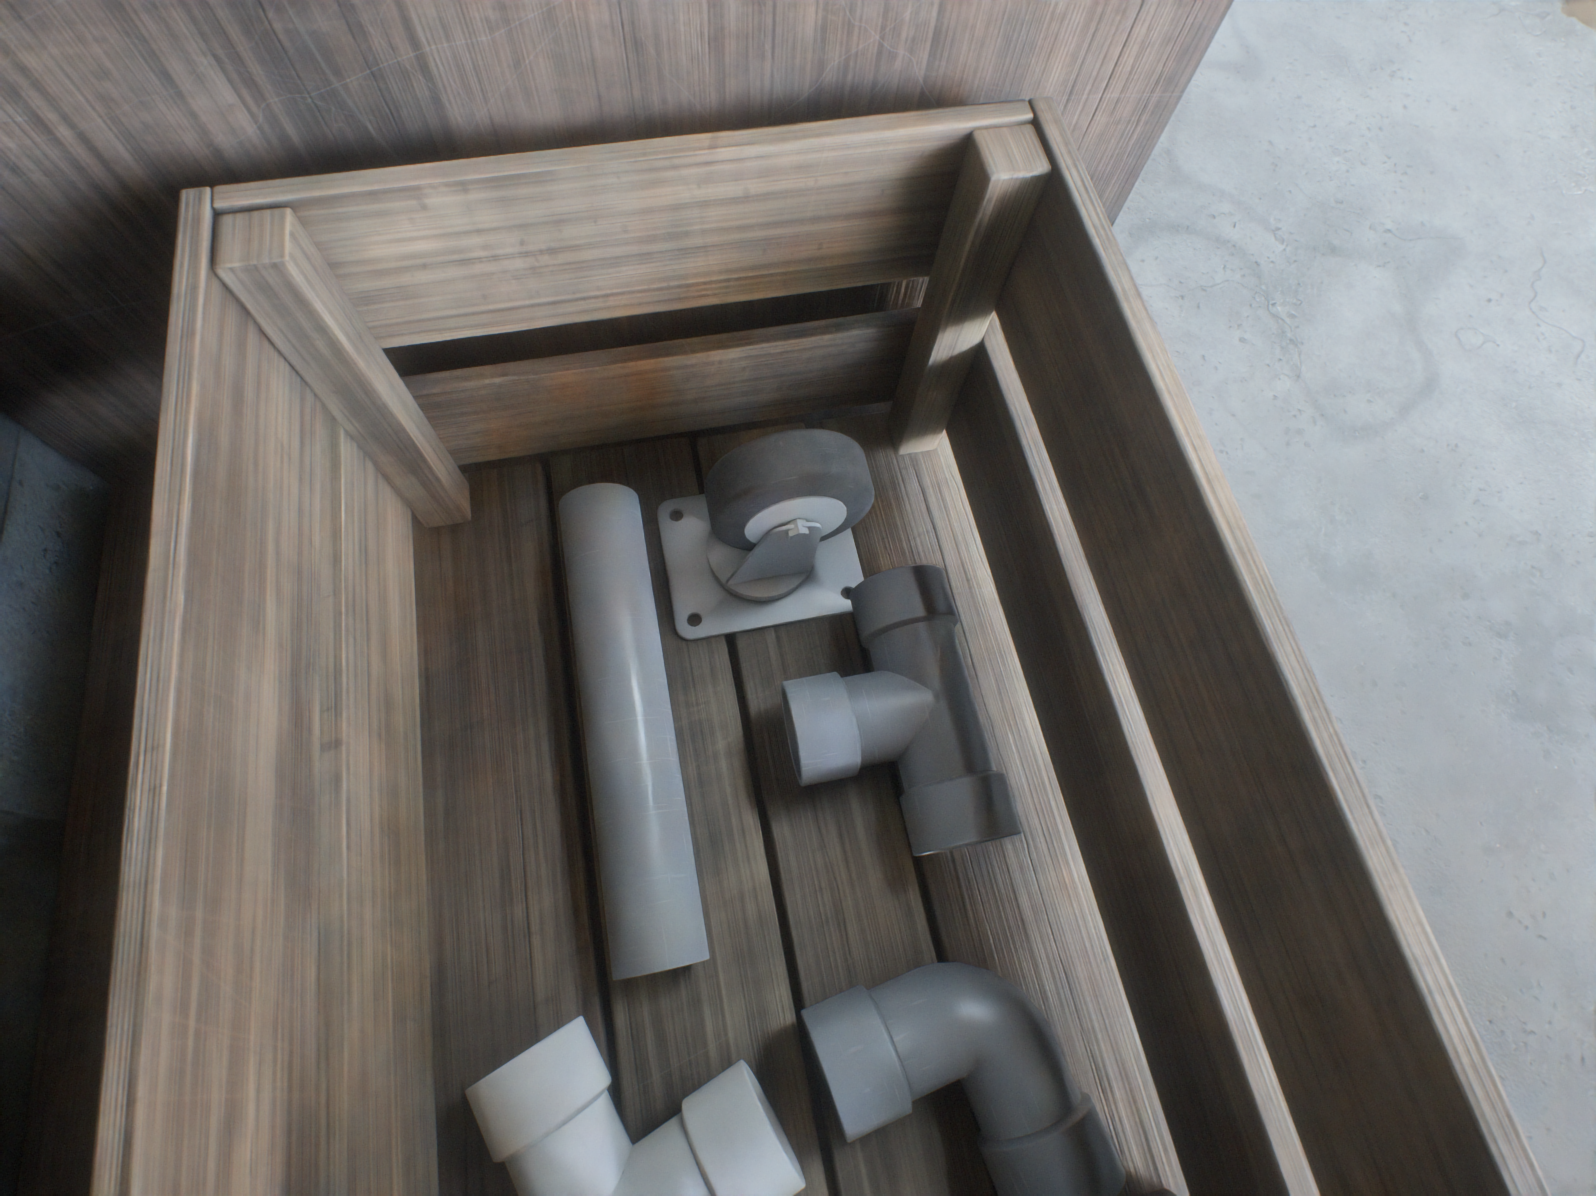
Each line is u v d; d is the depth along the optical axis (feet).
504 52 0.881
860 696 1.186
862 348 1.313
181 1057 0.608
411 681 1.218
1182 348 2.230
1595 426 2.187
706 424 1.426
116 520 1.430
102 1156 0.552
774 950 1.186
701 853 1.232
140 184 0.945
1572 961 1.681
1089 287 0.912
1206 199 2.441
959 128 0.958
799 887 1.221
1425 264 2.379
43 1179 1.077
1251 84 2.639
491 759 1.271
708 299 1.139
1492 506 2.081
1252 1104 0.868
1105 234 0.898
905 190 1.029
